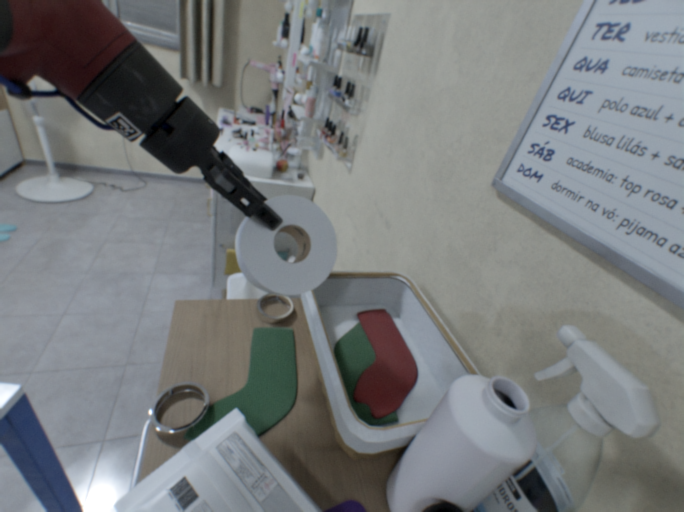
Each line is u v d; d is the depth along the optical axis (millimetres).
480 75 541
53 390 1197
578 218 373
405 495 347
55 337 1370
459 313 568
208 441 370
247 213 362
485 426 269
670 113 299
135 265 1845
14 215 1948
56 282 1610
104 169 2632
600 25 358
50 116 2340
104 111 291
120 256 1876
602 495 350
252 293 1008
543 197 414
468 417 275
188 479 320
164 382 439
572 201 380
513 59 479
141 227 2156
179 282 1818
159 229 2187
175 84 317
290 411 448
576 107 379
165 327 1546
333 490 381
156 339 1480
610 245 341
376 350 563
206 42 2215
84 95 280
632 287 331
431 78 671
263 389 460
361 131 1007
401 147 775
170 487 311
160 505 298
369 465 414
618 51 340
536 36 445
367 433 363
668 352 303
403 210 756
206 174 349
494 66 513
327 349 449
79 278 1667
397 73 806
